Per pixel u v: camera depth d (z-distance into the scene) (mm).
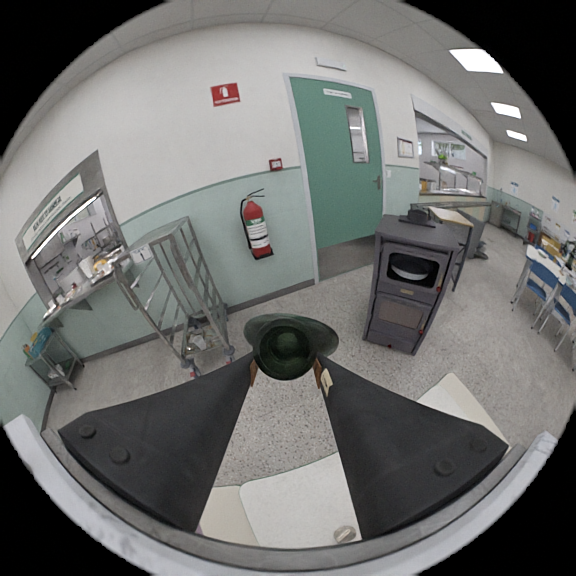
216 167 1118
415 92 957
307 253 1777
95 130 493
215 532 211
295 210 1509
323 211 1593
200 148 993
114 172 798
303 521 175
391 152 1419
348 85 914
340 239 1815
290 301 1840
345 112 1093
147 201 1047
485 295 1271
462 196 2133
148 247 703
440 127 1368
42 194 433
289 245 1670
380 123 1199
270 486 261
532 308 794
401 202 1808
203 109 816
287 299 1874
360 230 1836
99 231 2888
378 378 1033
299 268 1838
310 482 260
